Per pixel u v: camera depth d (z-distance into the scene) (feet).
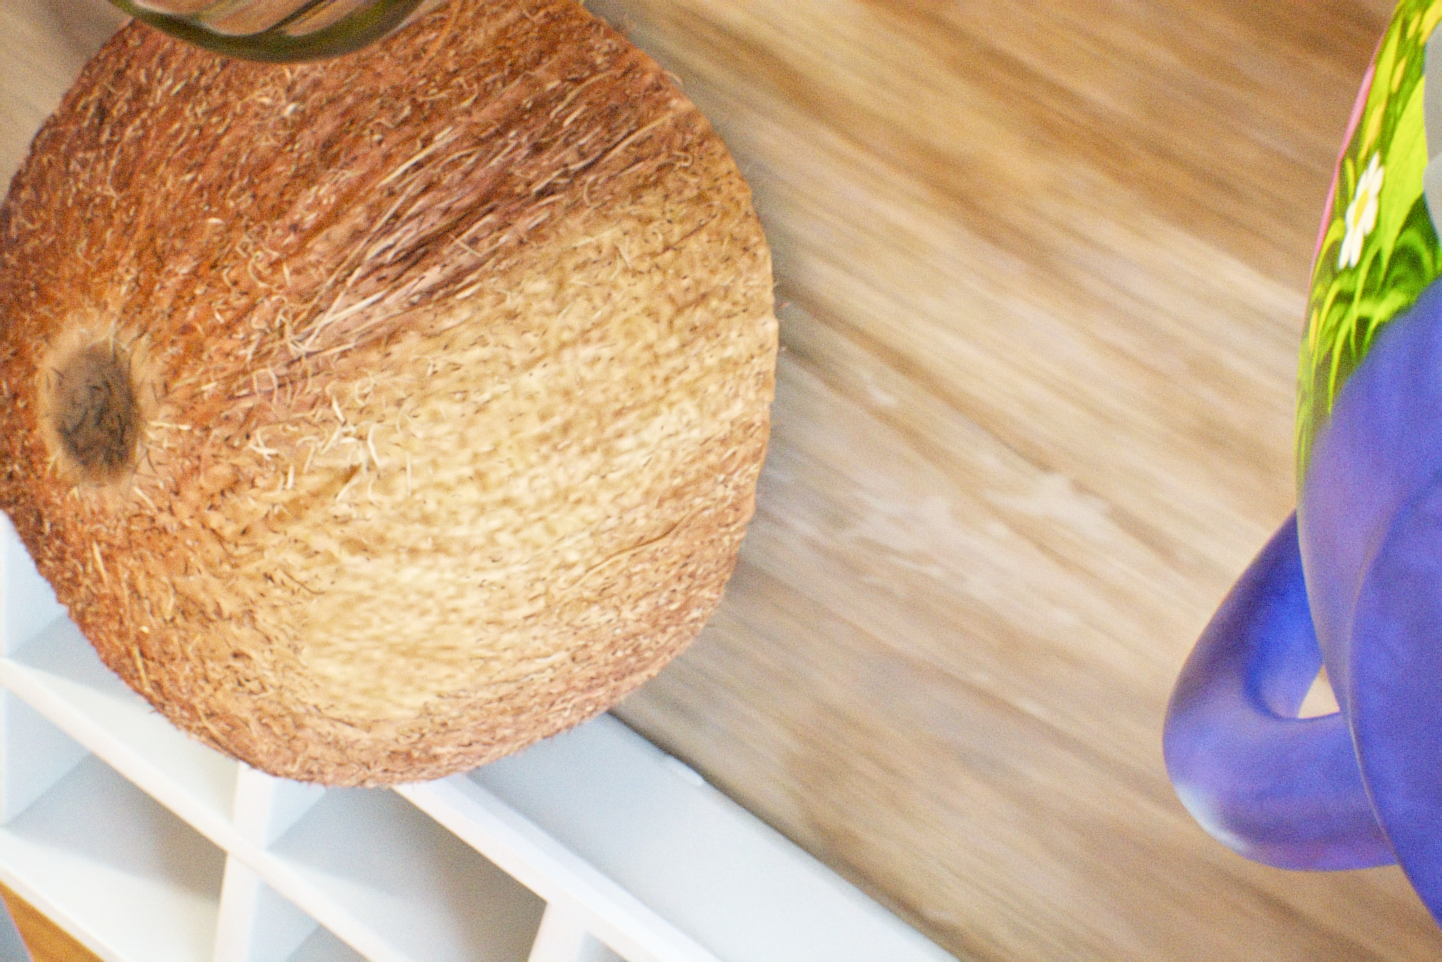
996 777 1.095
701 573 0.999
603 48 0.930
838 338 0.992
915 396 0.986
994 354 0.947
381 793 1.354
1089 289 0.901
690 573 0.995
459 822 1.138
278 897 1.384
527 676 0.957
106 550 0.918
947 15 0.867
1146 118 0.843
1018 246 0.909
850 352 0.993
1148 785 1.040
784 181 0.959
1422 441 0.383
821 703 1.138
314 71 0.908
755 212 0.978
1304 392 0.447
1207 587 0.954
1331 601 0.426
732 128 0.959
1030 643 1.031
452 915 1.311
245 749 0.968
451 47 0.911
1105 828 1.072
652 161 0.920
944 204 0.918
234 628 0.902
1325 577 0.429
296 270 0.864
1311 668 0.693
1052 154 0.875
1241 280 0.859
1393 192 0.414
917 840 1.156
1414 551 0.386
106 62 0.999
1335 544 0.419
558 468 0.903
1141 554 0.964
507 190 0.887
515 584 0.917
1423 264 0.393
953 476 1.000
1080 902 1.112
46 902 1.478
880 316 0.971
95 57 1.021
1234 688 0.645
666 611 1.006
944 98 0.889
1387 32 0.476
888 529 1.041
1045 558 0.996
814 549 1.077
